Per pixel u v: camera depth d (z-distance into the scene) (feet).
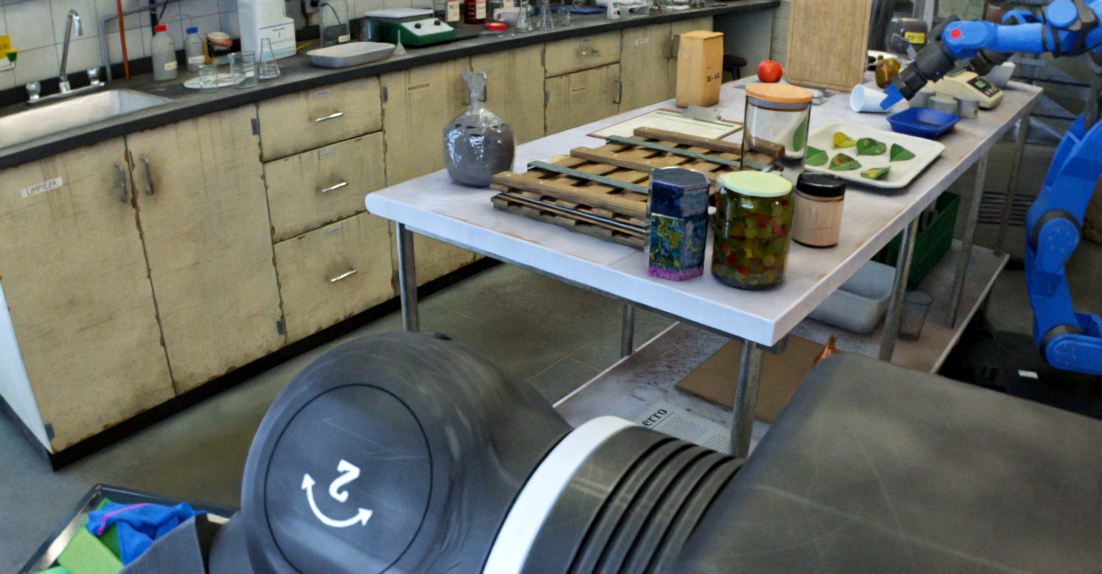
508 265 11.014
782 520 0.554
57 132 6.124
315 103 7.832
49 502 6.474
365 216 8.772
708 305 3.427
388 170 8.833
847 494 0.577
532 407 0.813
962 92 7.027
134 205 6.651
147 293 6.989
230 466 7.078
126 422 7.355
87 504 6.387
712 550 0.532
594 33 10.882
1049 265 6.810
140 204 6.696
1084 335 7.079
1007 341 8.052
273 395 8.135
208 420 7.705
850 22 7.042
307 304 8.494
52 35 7.452
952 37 6.035
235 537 0.893
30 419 6.762
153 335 7.151
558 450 0.755
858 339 7.349
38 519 6.266
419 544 0.720
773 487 0.586
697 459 0.765
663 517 0.681
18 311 6.056
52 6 7.350
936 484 0.583
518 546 0.698
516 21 10.581
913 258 8.968
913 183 4.916
